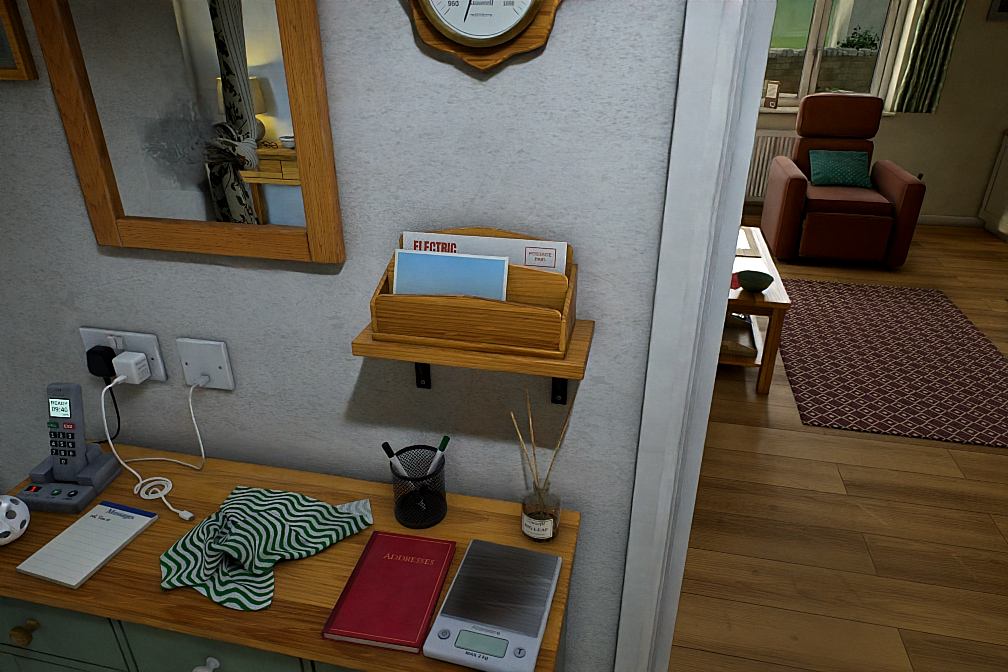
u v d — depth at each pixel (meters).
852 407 2.806
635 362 0.912
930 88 4.746
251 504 1.023
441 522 0.999
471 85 0.797
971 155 5.020
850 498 2.285
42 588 0.884
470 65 0.773
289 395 1.074
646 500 0.990
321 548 0.941
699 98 0.733
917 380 3.014
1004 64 4.726
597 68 0.758
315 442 1.107
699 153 0.758
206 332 1.054
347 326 0.990
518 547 0.952
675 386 0.897
